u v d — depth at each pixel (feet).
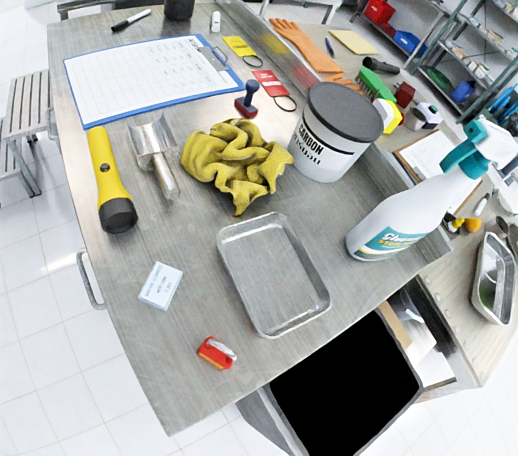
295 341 1.183
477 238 2.219
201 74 1.769
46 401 2.691
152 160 1.262
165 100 1.576
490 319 1.780
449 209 2.241
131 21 1.890
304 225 1.462
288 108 1.858
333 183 1.653
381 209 1.203
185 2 1.908
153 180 1.337
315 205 1.540
